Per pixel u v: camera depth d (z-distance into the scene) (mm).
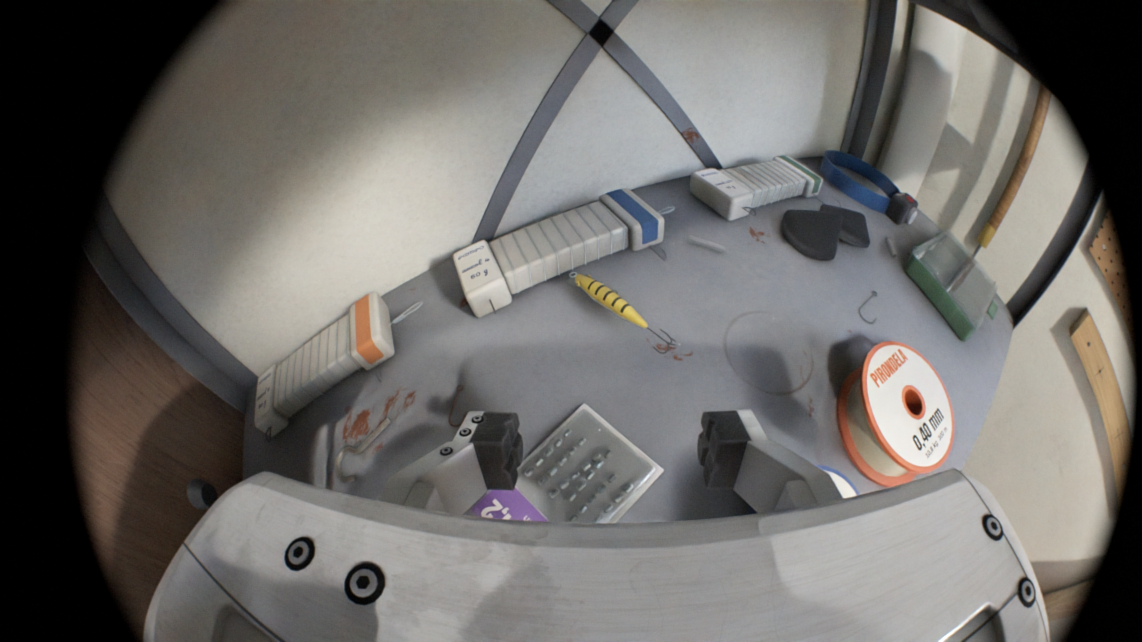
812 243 249
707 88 248
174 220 82
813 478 68
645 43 191
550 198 295
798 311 229
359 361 218
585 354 223
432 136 194
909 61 198
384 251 249
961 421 168
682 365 214
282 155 130
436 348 236
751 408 196
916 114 260
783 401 196
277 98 93
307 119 123
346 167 173
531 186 275
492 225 286
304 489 55
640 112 253
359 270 247
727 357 214
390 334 239
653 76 221
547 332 234
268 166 127
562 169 274
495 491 181
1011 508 322
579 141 257
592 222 254
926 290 228
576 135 251
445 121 190
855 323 221
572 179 288
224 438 204
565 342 229
